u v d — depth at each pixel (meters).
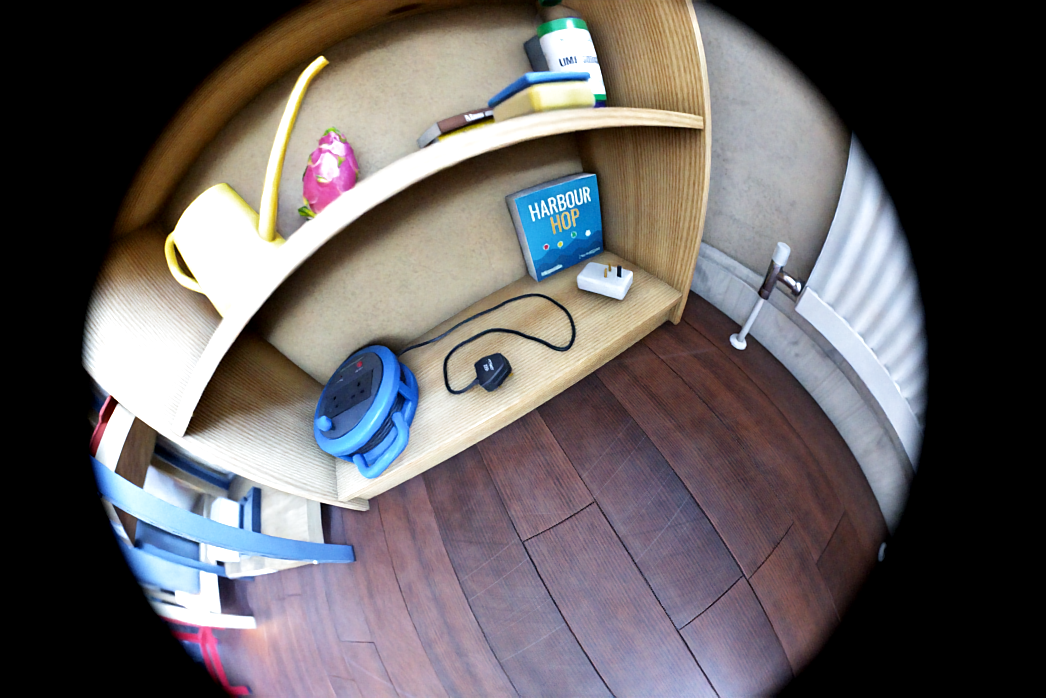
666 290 0.371
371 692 0.132
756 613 0.094
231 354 0.227
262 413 0.260
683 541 0.221
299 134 0.145
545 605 0.231
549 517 0.309
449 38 0.116
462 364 0.418
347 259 0.328
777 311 0.251
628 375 0.397
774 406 0.253
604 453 0.338
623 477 0.308
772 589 0.103
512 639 0.206
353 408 0.329
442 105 0.212
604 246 0.493
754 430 0.254
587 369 0.409
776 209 0.162
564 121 0.112
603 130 0.257
